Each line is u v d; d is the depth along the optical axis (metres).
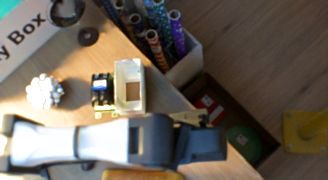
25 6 0.842
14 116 0.477
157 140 0.446
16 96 0.955
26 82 0.965
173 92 0.896
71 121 0.909
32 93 0.861
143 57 0.940
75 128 0.464
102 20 0.996
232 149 0.829
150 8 1.335
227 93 1.605
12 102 0.951
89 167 0.839
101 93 0.851
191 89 1.680
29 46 0.960
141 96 0.830
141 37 1.270
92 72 0.947
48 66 0.972
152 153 0.440
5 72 0.963
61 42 0.991
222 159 0.493
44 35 0.975
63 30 1.004
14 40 0.899
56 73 0.961
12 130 0.471
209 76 1.652
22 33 0.902
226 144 0.525
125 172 0.808
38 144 0.462
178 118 0.645
